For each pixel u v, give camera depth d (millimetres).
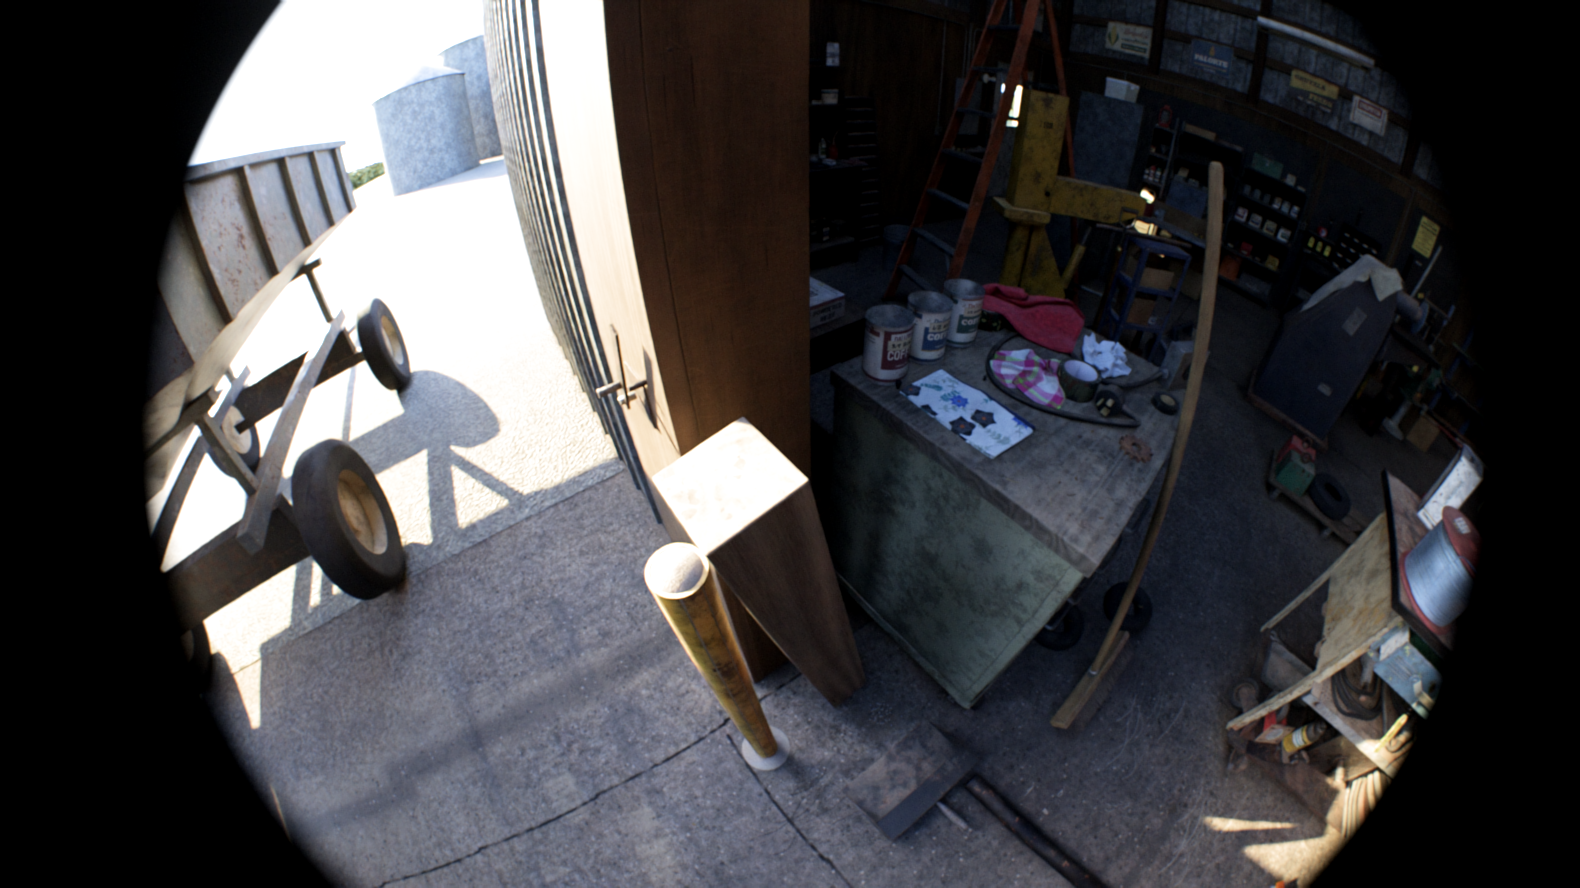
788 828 1021
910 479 973
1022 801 1041
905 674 1412
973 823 1007
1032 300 1185
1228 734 945
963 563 937
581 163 534
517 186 2019
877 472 1066
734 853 952
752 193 525
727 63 410
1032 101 2033
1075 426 886
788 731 1263
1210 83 3684
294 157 1133
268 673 955
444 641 1353
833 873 913
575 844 902
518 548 1738
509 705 1220
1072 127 5523
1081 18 4534
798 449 857
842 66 3118
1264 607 1410
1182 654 1338
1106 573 1667
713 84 416
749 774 1149
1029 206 2437
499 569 1646
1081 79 5001
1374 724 506
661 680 1373
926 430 876
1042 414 915
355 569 1146
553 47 471
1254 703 939
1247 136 3577
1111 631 1136
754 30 401
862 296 3531
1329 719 608
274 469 1104
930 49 3722
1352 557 836
